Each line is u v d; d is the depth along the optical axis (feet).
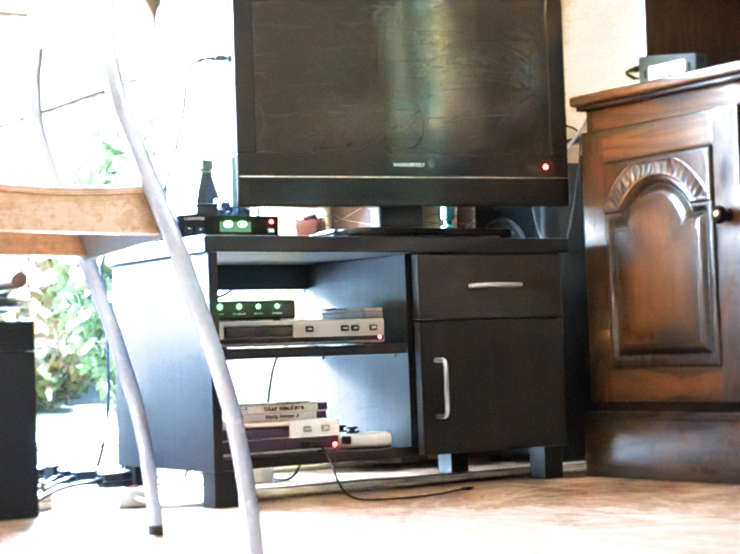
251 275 10.823
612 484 10.039
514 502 9.093
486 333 10.365
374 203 10.313
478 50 10.642
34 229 6.527
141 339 10.038
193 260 9.505
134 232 6.671
